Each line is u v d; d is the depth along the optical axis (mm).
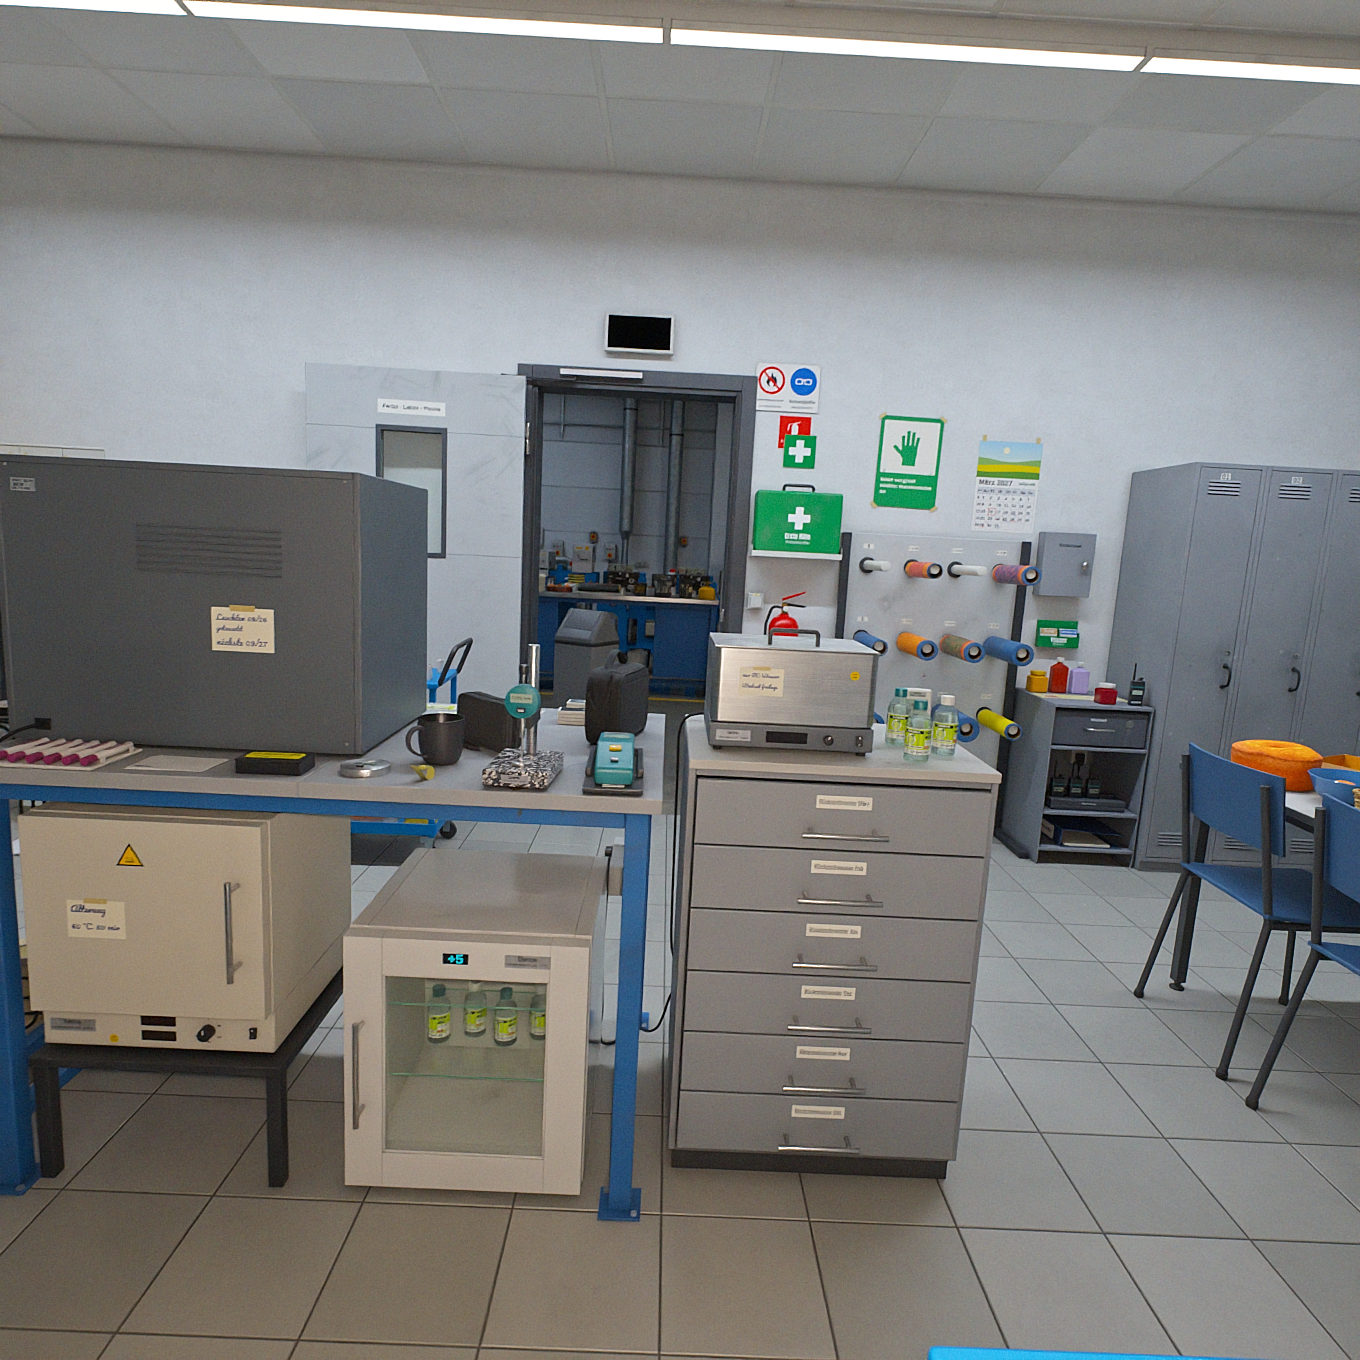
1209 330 3929
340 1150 1835
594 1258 1591
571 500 12064
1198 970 2882
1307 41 2622
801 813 1674
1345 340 3938
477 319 3908
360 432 3828
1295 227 3862
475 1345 1409
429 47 2918
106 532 1622
